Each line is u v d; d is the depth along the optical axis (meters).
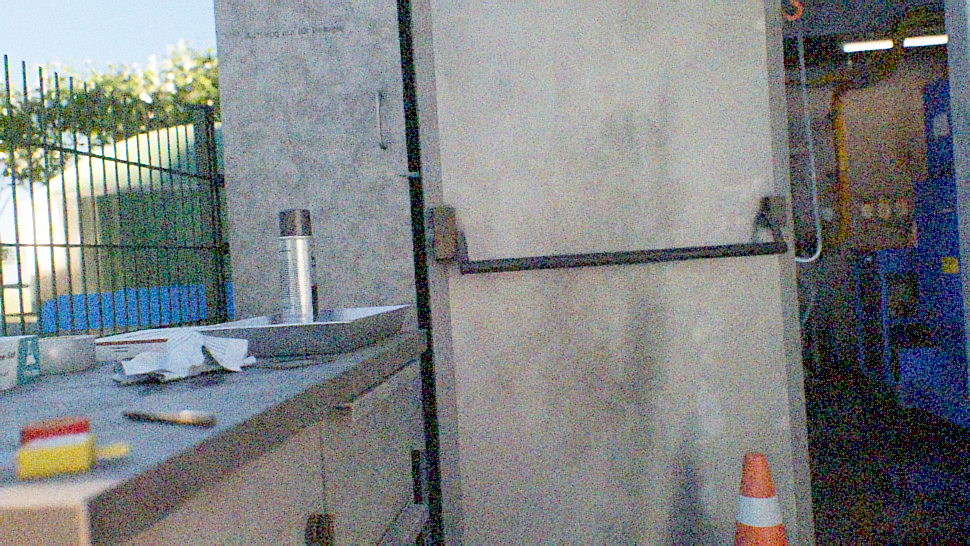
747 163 2.173
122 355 1.351
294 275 1.480
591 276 2.108
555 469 2.089
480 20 2.070
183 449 0.617
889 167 6.414
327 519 0.964
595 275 2.109
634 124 2.128
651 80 2.136
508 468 2.070
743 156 2.172
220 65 2.198
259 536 0.825
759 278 2.175
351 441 1.153
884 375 4.737
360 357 1.151
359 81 2.156
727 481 2.157
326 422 1.050
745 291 2.169
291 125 2.178
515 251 2.078
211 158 2.394
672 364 2.138
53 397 0.951
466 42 2.064
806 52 6.025
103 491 0.512
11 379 1.071
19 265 1.549
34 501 0.495
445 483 2.048
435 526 2.387
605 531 2.106
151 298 2.655
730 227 2.165
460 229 2.058
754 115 2.177
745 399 2.166
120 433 0.698
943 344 4.089
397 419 1.432
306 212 1.500
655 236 2.134
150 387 0.980
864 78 5.558
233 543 0.766
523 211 2.082
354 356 1.169
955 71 1.031
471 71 2.066
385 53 2.147
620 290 2.119
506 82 2.079
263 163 2.187
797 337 2.191
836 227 6.461
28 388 1.051
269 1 2.181
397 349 1.312
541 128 2.091
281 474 0.891
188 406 0.819
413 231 2.162
